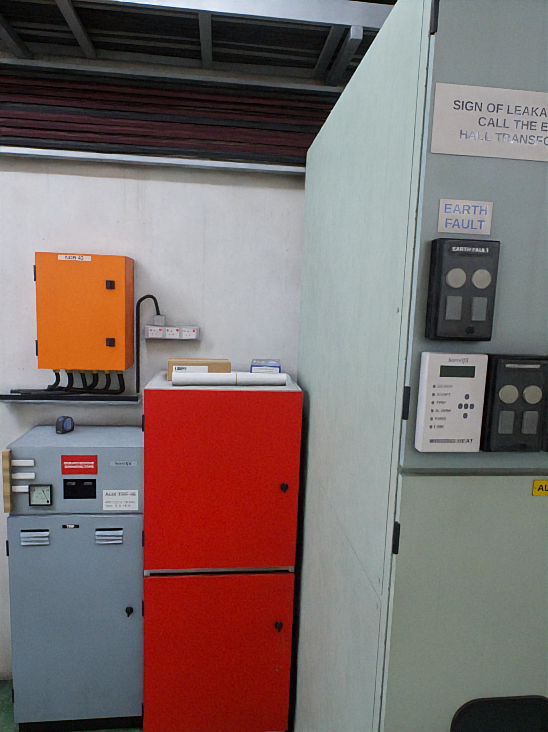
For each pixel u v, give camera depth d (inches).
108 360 74.97
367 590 41.76
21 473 71.13
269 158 78.34
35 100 73.42
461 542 36.17
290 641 73.87
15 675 74.76
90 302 73.53
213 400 67.63
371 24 64.14
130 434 79.09
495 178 32.78
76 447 71.95
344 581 49.19
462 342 34.08
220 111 76.73
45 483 72.04
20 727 77.37
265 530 71.04
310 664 65.30
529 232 33.54
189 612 71.45
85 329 73.98
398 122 36.83
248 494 70.02
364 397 43.85
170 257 81.63
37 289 72.46
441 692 37.72
